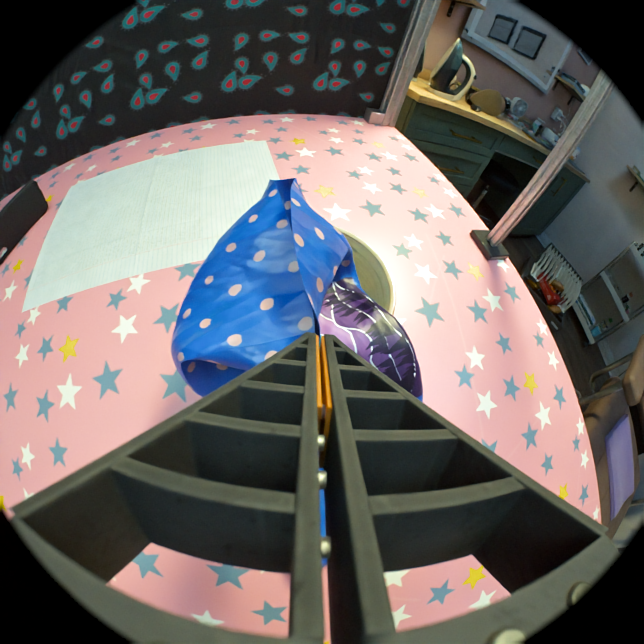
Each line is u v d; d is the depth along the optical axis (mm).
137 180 336
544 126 1175
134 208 306
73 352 204
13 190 286
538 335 331
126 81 281
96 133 345
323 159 426
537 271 1413
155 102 364
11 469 114
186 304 142
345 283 188
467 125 730
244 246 145
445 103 618
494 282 359
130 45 210
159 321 242
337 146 462
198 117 447
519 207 308
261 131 454
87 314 226
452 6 470
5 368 162
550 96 907
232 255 144
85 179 328
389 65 436
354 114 562
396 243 350
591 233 1338
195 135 423
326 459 51
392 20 314
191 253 286
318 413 52
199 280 146
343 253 156
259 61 371
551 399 283
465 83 591
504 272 377
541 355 314
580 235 1447
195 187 342
